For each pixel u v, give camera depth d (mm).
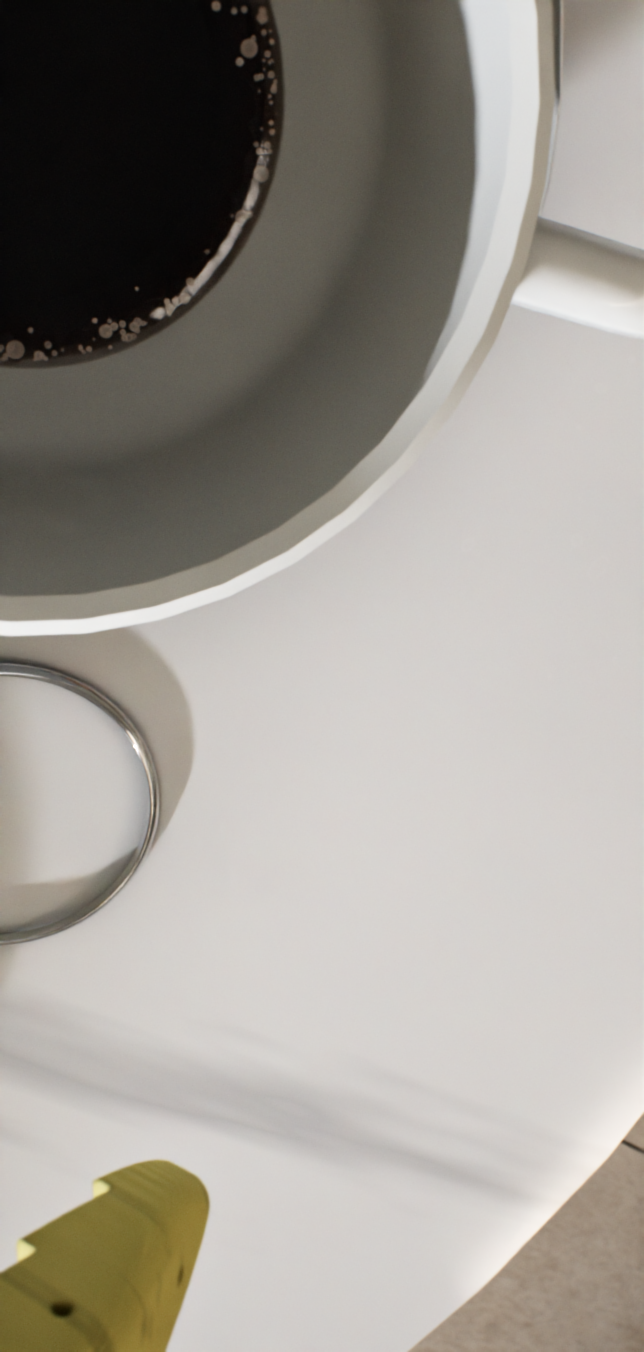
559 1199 283
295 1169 264
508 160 126
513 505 218
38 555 141
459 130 136
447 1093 265
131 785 223
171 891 233
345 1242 274
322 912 241
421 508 215
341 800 233
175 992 241
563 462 217
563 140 197
